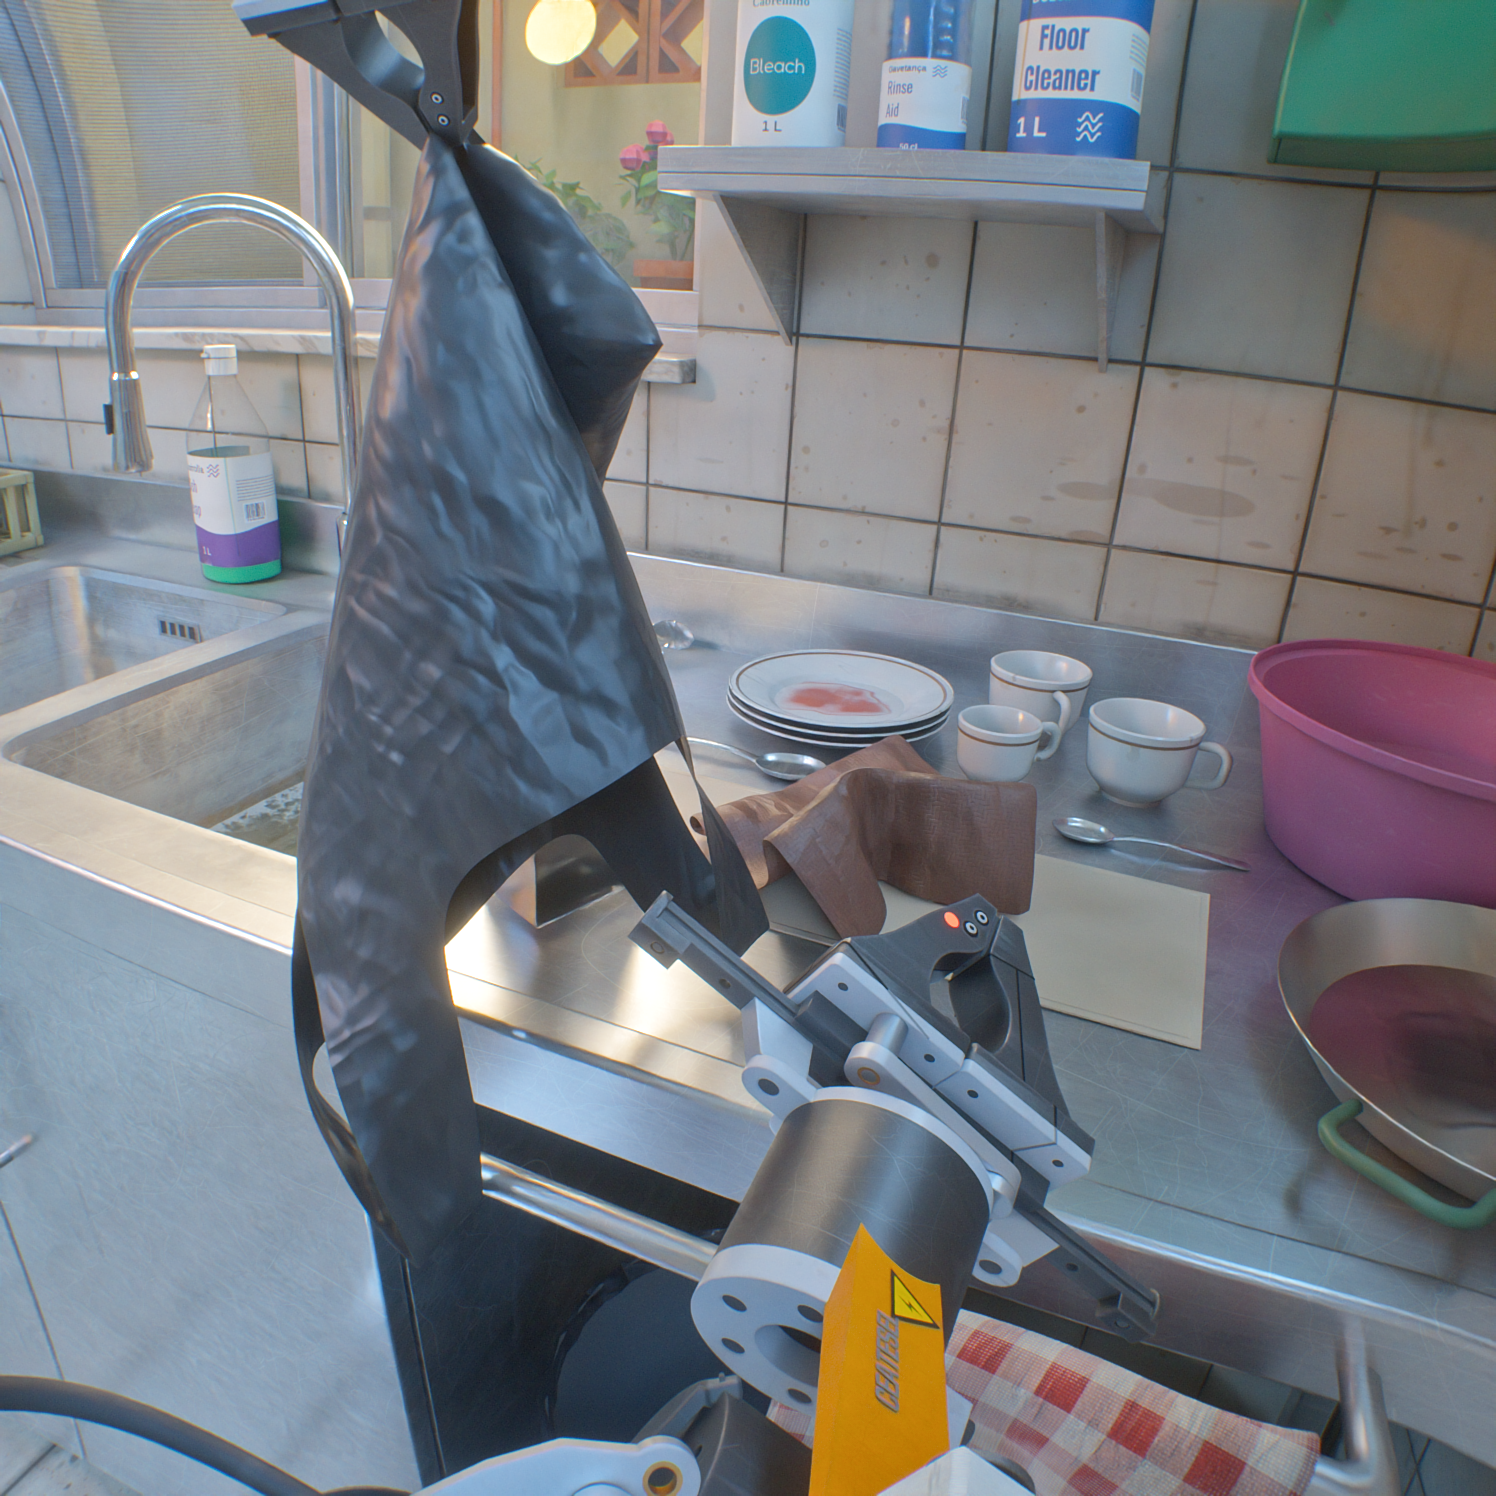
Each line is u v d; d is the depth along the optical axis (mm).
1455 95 599
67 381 1334
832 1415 172
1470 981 588
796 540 1019
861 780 621
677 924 276
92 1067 710
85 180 1307
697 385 1002
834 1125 249
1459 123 602
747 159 718
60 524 1408
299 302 1237
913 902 640
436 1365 736
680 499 1051
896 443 948
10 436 1420
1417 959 603
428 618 414
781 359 961
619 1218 444
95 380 1313
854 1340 192
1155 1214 422
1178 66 756
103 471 1364
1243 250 787
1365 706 819
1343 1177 451
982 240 860
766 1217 233
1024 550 938
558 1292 910
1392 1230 422
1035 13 672
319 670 1093
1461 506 790
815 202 784
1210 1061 523
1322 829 671
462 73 392
